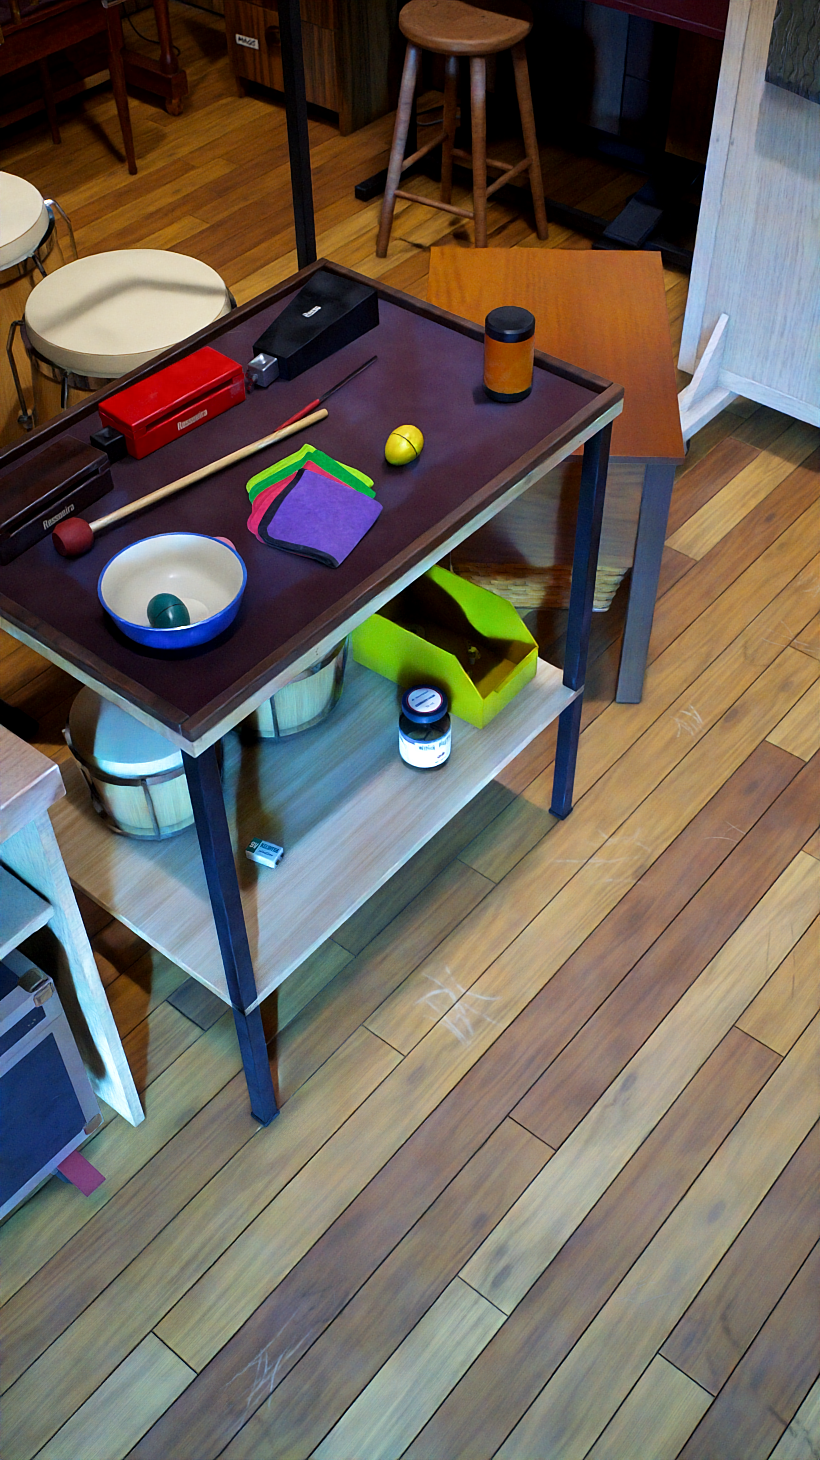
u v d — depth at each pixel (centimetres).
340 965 214.4
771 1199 189.0
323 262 194.9
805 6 231.1
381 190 376.3
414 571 155.1
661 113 376.0
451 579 211.6
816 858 227.3
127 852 191.3
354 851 191.1
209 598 149.3
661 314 237.3
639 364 227.4
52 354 195.1
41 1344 177.2
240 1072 202.4
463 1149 194.2
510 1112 198.5
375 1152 194.0
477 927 218.8
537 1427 170.1
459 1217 187.7
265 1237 186.2
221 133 401.9
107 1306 180.3
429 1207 189.3
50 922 165.2
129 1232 186.8
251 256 355.8
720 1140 194.7
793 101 246.7
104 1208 189.0
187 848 191.7
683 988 211.1
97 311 198.9
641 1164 192.5
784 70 238.9
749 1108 197.9
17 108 393.4
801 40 234.5
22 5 336.6
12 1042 161.5
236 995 173.3
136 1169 192.7
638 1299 180.3
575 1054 203.8
